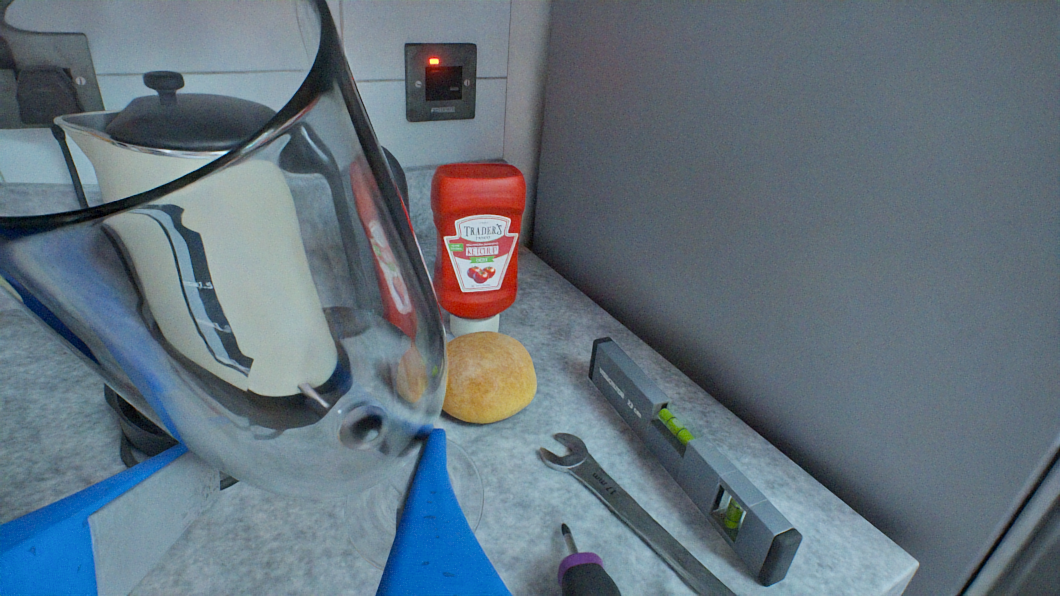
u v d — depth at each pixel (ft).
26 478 1.318
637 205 2.064
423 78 2.220
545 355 1.888
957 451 1.308
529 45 2.437
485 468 1.457
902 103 1.264
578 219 2.387
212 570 1.167
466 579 0.258
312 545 1.234
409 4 2.101
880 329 1.406
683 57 1.756
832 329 1.514
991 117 1.132
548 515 1.350
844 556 1.315
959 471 1.313
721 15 1.612
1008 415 1.208
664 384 1.806
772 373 1.707
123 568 0.352
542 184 2.567
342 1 1.988
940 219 1.246
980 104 1.143
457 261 1.766
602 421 1.639
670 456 1.468
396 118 2.267
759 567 1.234
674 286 1.986
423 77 2.219
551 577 1.215
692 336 1.959
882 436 1.454
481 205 1.682
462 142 2.456
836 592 1.235
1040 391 1.152
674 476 1.465
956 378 1.281
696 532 1.341
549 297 2.209
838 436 1.561
